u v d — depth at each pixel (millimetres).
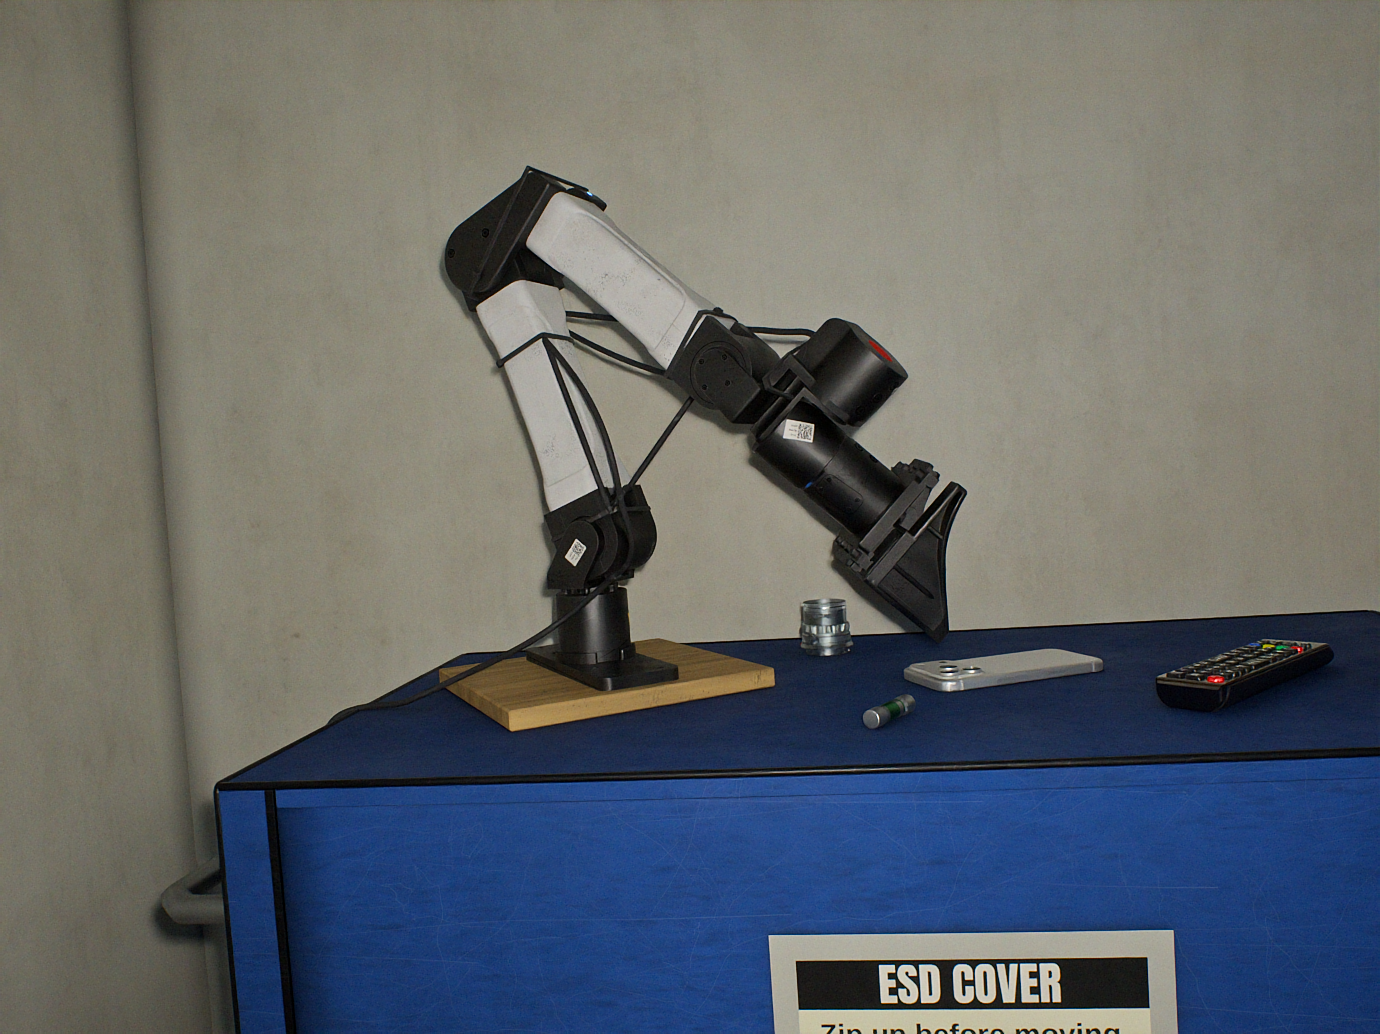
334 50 1187
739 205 1133
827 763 617
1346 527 1064
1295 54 1051
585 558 849
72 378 1093
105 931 1087
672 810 617
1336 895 569
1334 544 1066
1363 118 1045
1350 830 566
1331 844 568
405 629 1205
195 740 1247
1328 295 1057
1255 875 574
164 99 1218
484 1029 638
